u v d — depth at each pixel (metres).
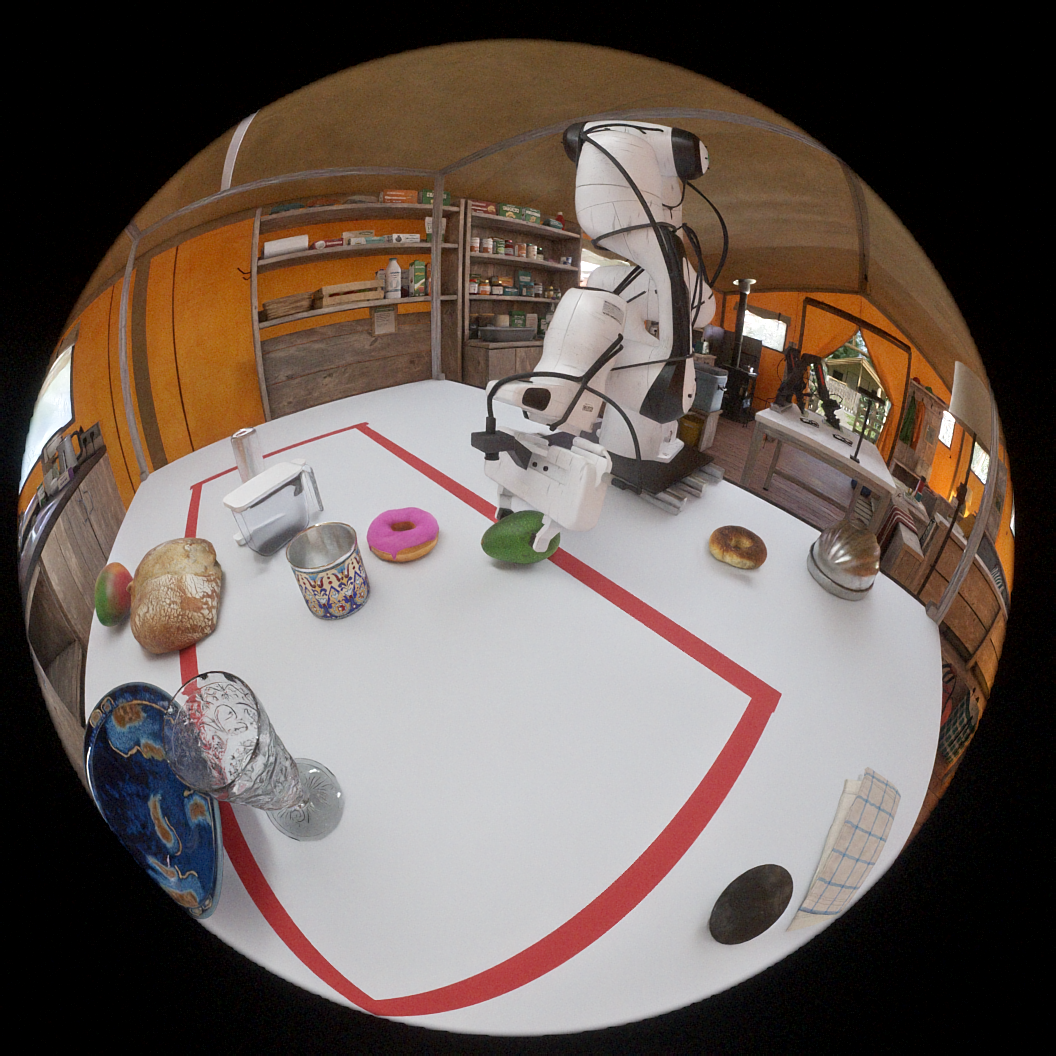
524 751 0.278
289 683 0.309
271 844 0.165
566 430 0.395
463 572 0.467
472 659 0.359
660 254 0.297
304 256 1.148
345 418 1.014
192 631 0.305
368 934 0.119
